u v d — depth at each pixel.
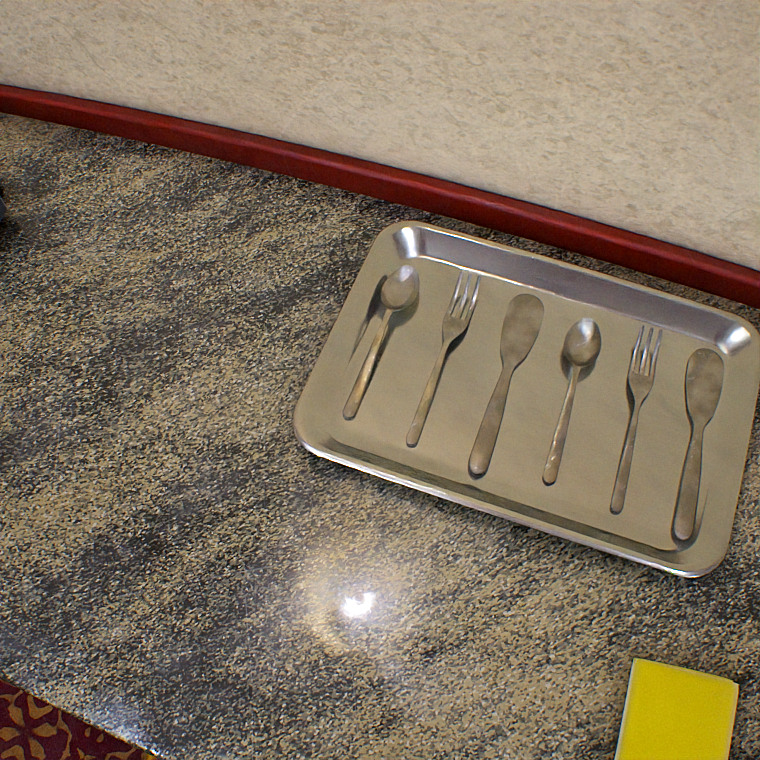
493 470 0.597
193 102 0.717
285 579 0.571
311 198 0.723
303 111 0.678
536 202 0.671
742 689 0.516
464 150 0.649
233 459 0.614
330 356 0.629
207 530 0.590
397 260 0.682
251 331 0.664
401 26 0.561
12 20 0.694
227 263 0.696
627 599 0.550
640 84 0.527
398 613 0.556
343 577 0.569
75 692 0.540
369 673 0.539
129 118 0.746
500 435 0.609
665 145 0.564
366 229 0.704
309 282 0.682
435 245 0.679
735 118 0.517
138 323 0.674
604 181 0.620
